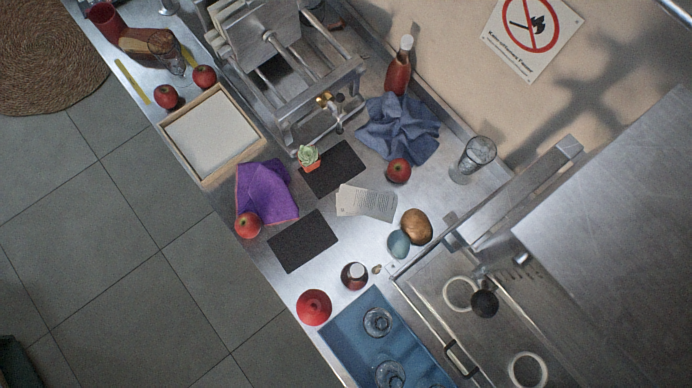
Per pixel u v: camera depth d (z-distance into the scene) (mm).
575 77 780
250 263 2033
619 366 411
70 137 2231
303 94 1042
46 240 2075
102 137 2229
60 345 1934
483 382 1042
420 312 1090
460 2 903
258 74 1217
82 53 2367
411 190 1192
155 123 1260
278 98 1263
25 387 1775
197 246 2059
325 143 1236
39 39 2397
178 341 1934
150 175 2166
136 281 2014
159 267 2031
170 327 1952
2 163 2193
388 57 1274
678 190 413
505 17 819
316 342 1079
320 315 909
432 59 1125
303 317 914
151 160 2190
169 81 1300
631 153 425
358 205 1180
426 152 1221
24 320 1967
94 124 2251
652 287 387
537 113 924
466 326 1040
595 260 395
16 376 1788
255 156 1227
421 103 1254
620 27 651
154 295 1994
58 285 2012
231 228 1166
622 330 377
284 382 1881
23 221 2103
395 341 1073
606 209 409
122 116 2263
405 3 1067
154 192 2140
